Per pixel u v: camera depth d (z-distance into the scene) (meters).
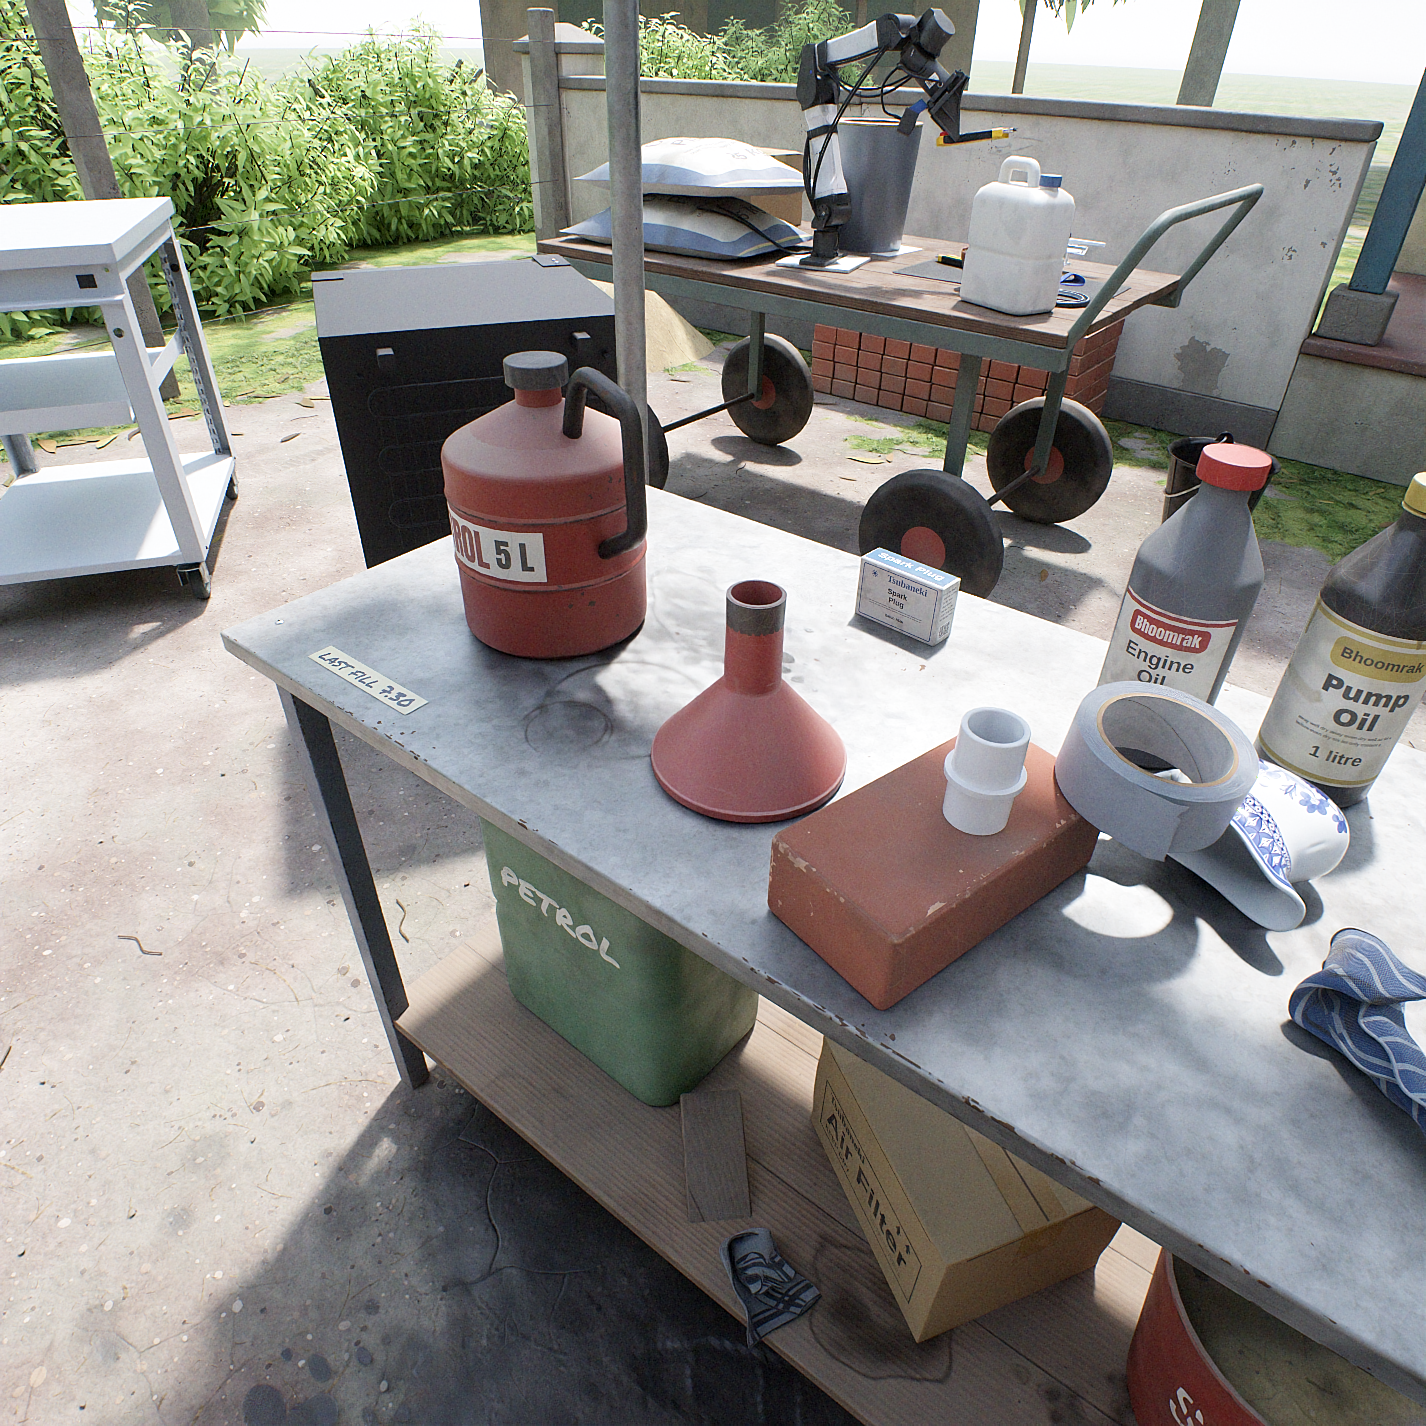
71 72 3.052
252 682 2.101
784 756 0.664
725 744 0.663
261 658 0.826
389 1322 1.056
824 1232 0.994
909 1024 0.529
